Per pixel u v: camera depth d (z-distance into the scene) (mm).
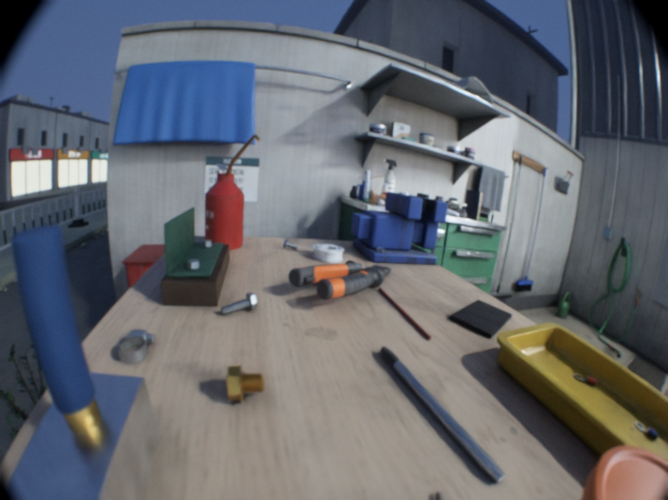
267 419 147
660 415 110
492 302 366
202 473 105
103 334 181
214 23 1290
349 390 180
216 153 1596
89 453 62
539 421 151
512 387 188
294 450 130
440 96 1577
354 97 1731
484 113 1660
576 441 127
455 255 1715
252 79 1419
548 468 113
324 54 1583
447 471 122
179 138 1384
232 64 1350
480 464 120
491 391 185
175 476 99
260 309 273
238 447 125
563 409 144
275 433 138
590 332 2419
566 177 2582
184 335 209
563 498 92
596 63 2045
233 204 438
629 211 2034
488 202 2176
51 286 56
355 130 1804
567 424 138
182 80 1285
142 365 163
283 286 337
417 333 264
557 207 2654
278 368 192
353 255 514
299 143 1730
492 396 179
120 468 69
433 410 160
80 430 67
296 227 1893
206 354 192
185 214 305
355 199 1787
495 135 2127
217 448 121
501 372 208
